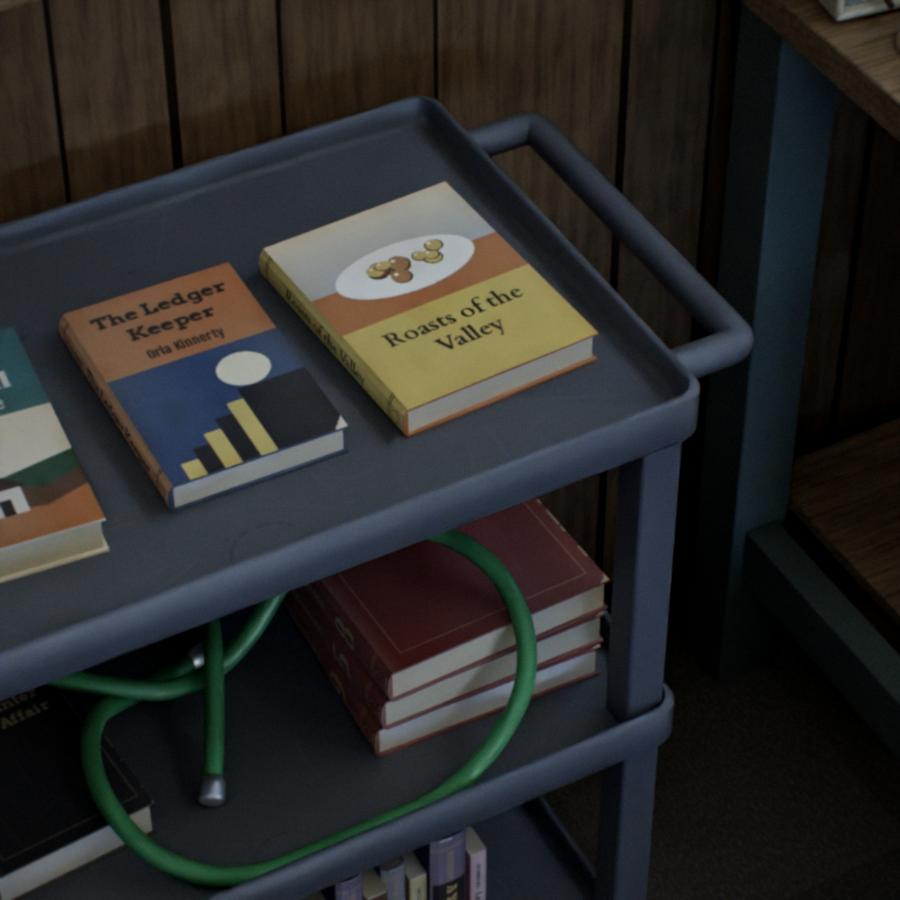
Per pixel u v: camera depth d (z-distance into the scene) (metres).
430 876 2.290
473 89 2.393
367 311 2.042
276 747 2.201
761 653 2.951
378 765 2.187
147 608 1.817
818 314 2.828
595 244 2.593
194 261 2.133
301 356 2.045
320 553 1.871
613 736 2.183
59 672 1.813
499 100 2.416
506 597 2.160
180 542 1.892
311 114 2.317
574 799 2.827
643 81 2.492
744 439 2.705
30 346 2.054
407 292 2.059
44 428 1.935
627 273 2.641
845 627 2.694
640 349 2.042
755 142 2.485
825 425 2.952
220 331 2.026
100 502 1.923
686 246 2.660
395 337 2.019
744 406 2.677
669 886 2.740
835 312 2.840
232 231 2.162
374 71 2.323
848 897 2.729
